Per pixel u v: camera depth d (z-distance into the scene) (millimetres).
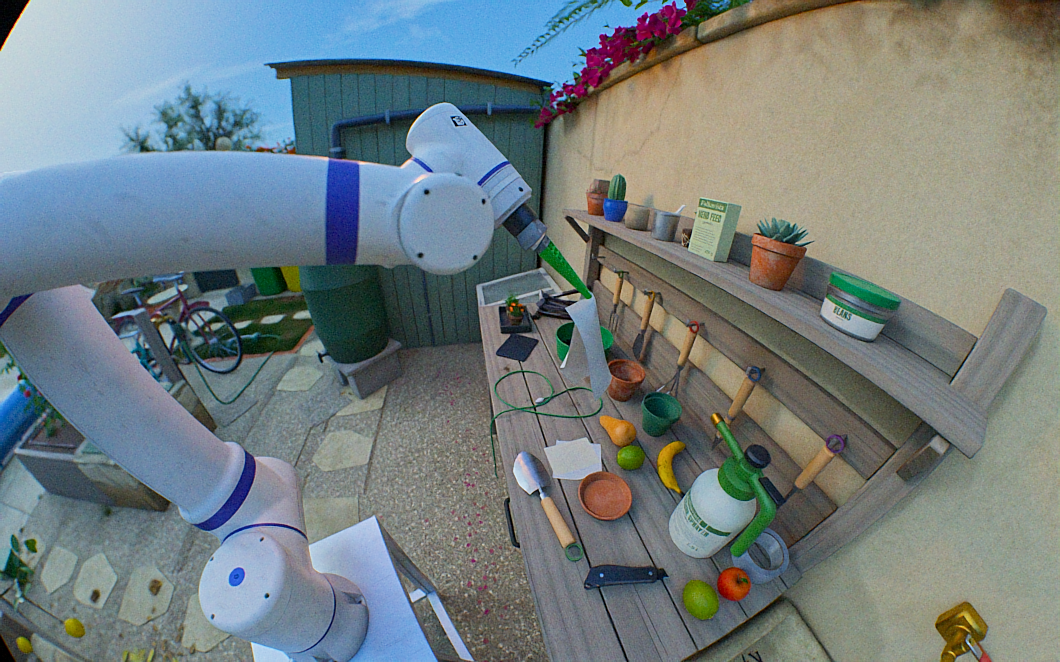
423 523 1249
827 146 387
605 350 985
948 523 224
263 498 345
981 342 182
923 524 263
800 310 377
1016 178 121
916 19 152
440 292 2367
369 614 415
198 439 268
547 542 501
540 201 2384
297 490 442
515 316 1186
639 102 913
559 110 1395
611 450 711
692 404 825
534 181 2123
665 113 800
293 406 1752
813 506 452
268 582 242
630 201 1089
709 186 700
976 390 188
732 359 669
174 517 835
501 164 376
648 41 661
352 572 478
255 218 149
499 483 1506
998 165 140
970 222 200
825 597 407
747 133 549
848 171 365
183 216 112
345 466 1433
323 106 1376
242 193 137
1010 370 147
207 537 847
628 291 1192
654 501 589
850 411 401
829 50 311
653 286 966
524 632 894
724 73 553
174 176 101
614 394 866
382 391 2020
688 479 640
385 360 2024
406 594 475
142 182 85
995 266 177
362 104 1466
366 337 1775
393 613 429
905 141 258
